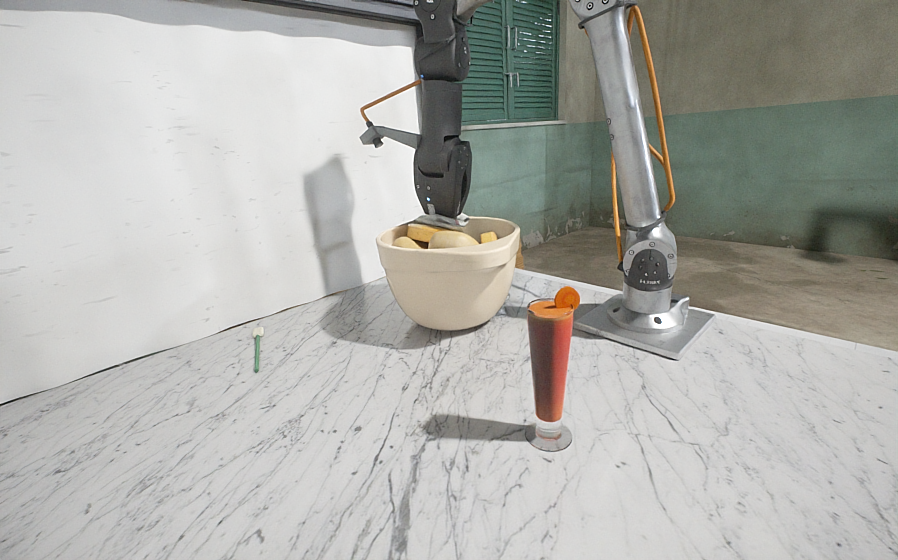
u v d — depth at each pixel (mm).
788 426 395
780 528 299
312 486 370
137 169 588
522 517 324
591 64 3728
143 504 365
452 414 451
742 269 2751
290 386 529
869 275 2490
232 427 459
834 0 2577
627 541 299
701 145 3337
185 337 674
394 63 842
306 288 806
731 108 3121
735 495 328
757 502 321
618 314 599
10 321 531
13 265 522
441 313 590
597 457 376
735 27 2970
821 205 2895
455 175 646
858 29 2537
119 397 536
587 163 4031
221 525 338
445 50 584
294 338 664
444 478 367
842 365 482
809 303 2193
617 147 537
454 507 337
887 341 1786
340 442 422
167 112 603
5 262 516
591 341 581
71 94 530
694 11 3122
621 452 380
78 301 578
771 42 2849
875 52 2512
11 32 487
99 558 318
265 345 648
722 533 299
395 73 848
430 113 625
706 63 3158
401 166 907
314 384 529
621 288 2595
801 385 452
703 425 405
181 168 629
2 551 330
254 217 715
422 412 458
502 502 338
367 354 594
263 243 735
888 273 2497
